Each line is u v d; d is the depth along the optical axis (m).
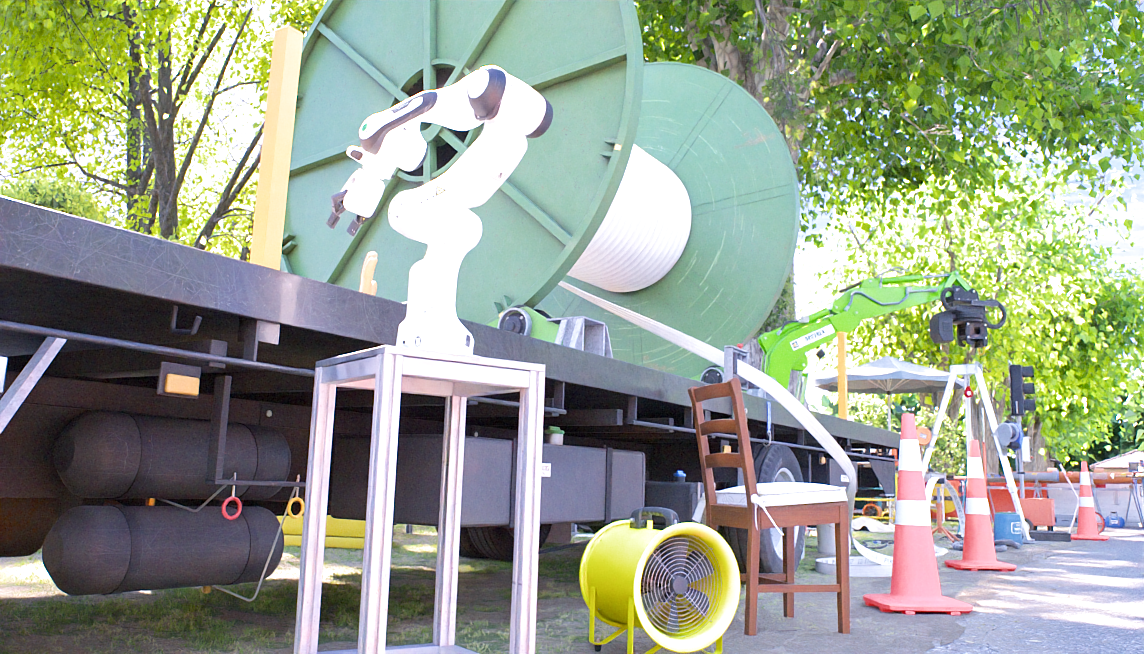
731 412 4.302
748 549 3.336
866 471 7.484
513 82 1.994
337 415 3.209
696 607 2.758
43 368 1.653
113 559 2.122
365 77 4.798
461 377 1.889
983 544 6.167
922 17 11.234
